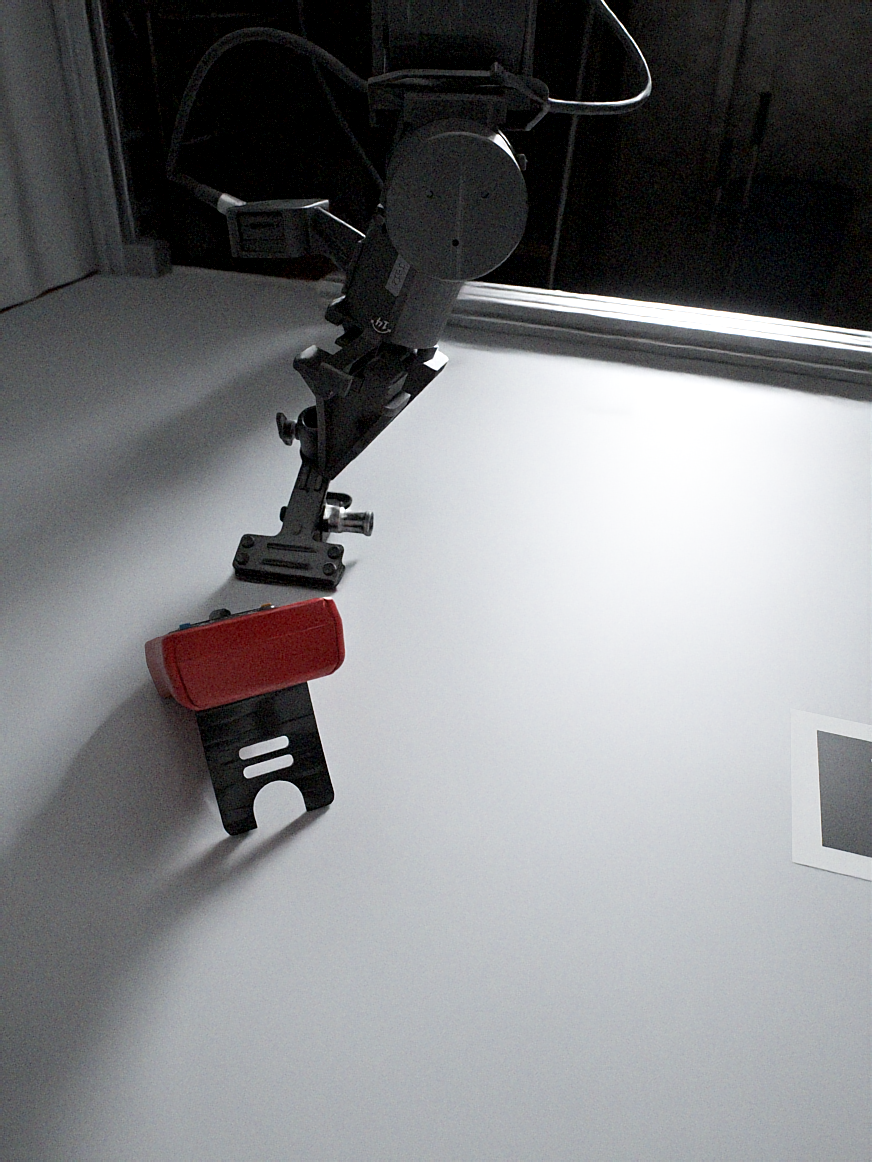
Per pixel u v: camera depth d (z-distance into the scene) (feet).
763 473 2.056
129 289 3.200
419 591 1.634
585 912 1.072
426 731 1.330
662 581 1.674
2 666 1.436
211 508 1.876
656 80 10.035
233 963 1.008
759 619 1.578
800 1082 0.901
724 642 1.521
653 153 10.461
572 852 1.148
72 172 3.182
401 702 1.383
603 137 13.488
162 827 1.170
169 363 2.580
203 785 1.233
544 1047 0.932
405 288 1.475
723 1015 0.963
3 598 1.594
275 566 1.633
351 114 24.055
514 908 1.076
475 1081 0.901
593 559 1.734
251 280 3.309
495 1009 0.967
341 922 1.056
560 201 9.760
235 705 1.169
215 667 1.008
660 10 9.647
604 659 1.478
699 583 1.671
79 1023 0.943
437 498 1.927
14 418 2.247
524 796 1.226
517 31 1.245
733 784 1.249
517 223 1.230
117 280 3.296
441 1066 0.914
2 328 2.832
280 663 1.033
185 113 1.482
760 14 9.338
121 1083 0.891
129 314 2.958
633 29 9.837
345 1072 0.907
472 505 1.904
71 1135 0.847
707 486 1.996
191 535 1.784
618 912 1.073
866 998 0.979
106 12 2.936
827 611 1.602
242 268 12.296
